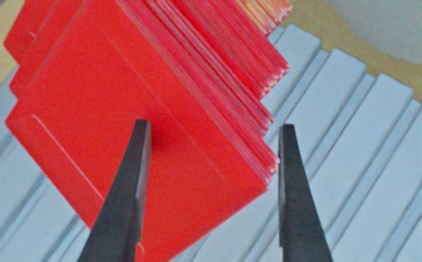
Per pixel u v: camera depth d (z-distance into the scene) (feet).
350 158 2.093
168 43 1.064
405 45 2.108
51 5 1.286
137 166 1.052
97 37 1.105
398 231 2.073
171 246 1.226
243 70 1.105
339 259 2.020
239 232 2.051
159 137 1.124
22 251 2.064
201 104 1.045
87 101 1.184
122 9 1.049
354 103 2.179
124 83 1.116
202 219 1.152
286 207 1.005
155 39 1.059
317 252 0.948
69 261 2.051
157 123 1.113
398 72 2.584
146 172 1.085
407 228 2.074
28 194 2.125
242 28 1.127
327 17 2.557
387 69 2.605
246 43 1.119
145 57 1.064
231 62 1.110
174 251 1.228
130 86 1.111
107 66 1.120
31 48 1.284
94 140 1.219
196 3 1.113
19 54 1.397
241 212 2.066
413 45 2.096
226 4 1.131
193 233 1.179
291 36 2.200
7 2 3.955
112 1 1.051
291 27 2.208
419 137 2.101
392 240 2.067
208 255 2.038
